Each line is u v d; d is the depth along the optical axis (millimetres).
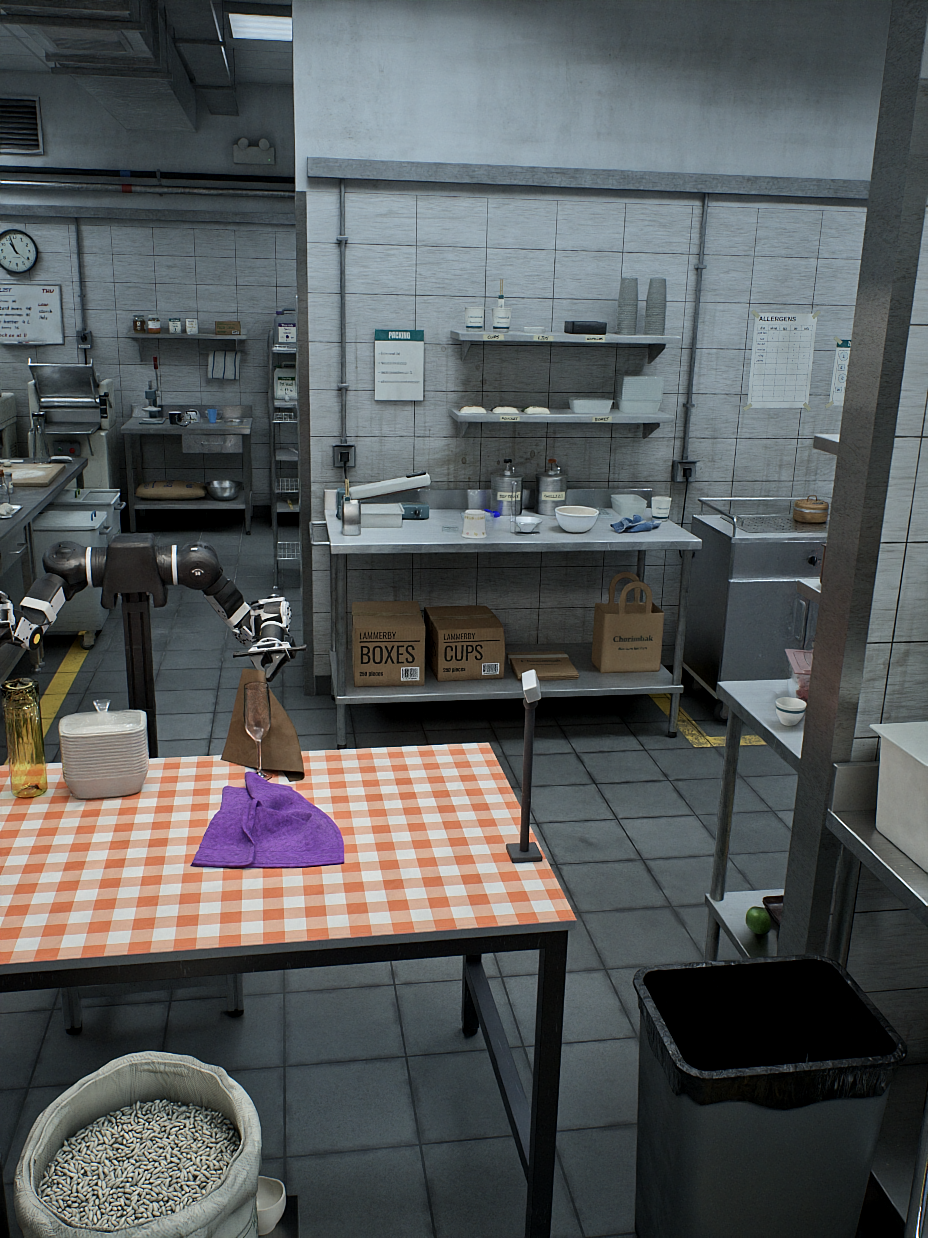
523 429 4986
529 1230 2156
